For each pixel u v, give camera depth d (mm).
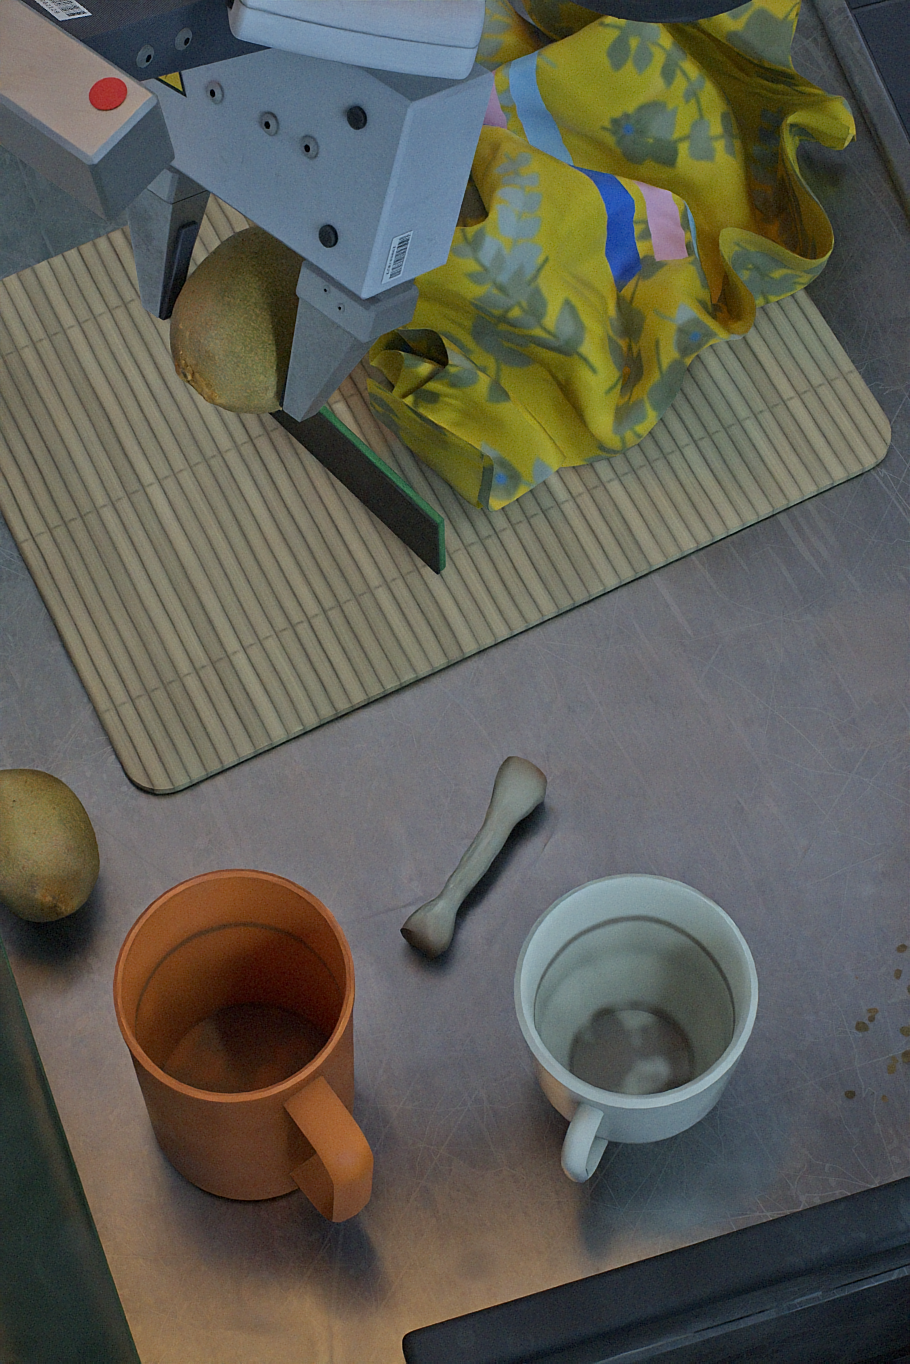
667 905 1187
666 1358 1212
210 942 1192
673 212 1329
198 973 1204
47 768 1288
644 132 1343
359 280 962
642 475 1338
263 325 1014
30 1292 1149
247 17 873
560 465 1309
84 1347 1134
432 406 1323
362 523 1332
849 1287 1215
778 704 1291
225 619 1313
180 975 1197
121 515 1337
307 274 985
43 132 854
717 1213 1192
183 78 982
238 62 966
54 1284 1147
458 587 1316
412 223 962
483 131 1323
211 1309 1182
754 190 1400
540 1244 1189
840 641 1303
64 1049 1231
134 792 1282
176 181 1009
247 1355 1173
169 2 899
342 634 1308
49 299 1389
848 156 1416
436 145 950
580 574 1317
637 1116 1150
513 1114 1213
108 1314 1135
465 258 1285
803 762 1278
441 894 1244
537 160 1301
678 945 1201
